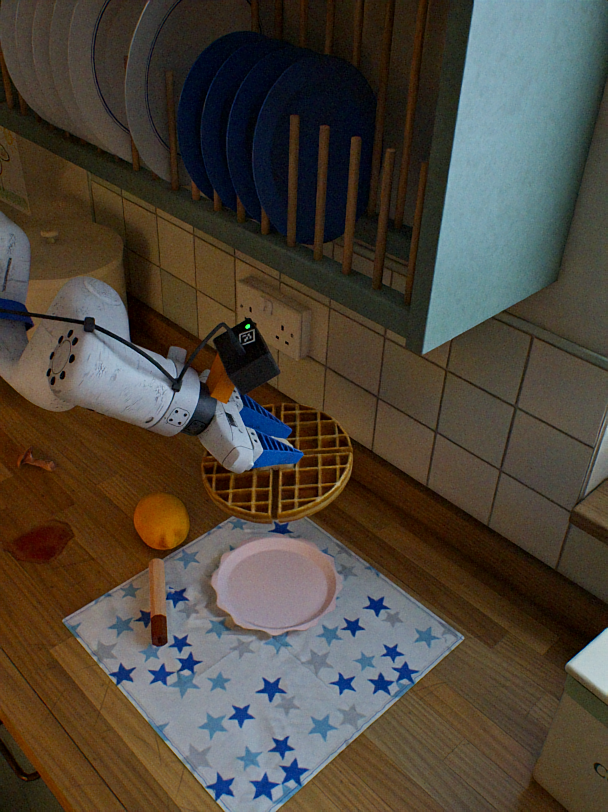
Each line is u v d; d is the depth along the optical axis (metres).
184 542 1.177
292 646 1.035
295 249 0.878
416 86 0.839
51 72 1.022
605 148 0.809
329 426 0.969
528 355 0.972
